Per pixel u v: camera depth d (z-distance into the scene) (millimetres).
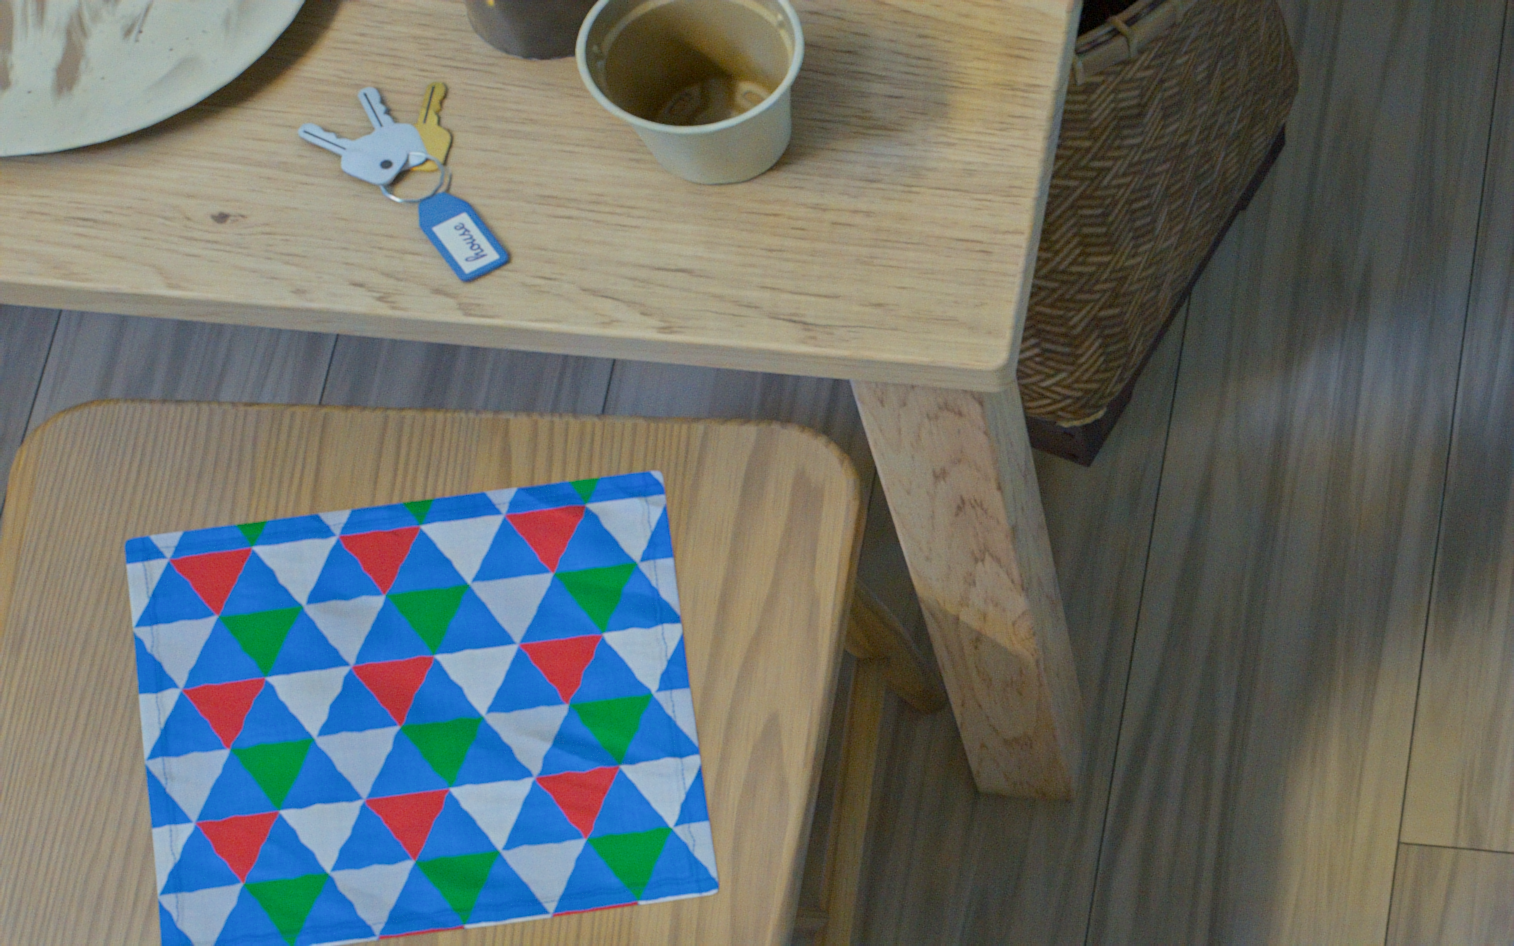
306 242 1658
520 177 1673
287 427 1961
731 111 1684
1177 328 2492
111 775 1884
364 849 1870
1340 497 2445
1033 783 2326
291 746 1891
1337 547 2432
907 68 1699
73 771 1884
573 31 1677
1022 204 1672
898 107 1691
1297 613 2413
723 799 1885
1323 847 2351
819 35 1705
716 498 1949
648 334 1644
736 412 2462
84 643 1911
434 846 1871
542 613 1922
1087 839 2350
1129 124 2094
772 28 1634
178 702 1899
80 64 1683
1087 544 2429
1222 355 2484
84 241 1657
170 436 1958
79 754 1888
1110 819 2356
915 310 1651
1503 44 2582
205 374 2465
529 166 1675
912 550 1932
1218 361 2483
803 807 1886
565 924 1858
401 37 1700
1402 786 2368
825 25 1707
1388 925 2332
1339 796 2365
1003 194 1674
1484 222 2527
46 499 1942
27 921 1853
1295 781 2368
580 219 1665
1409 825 2358
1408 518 2440
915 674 2284
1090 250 2183
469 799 1881
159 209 1663
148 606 1919
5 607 1918
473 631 1917
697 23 1652
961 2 1713
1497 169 2543
